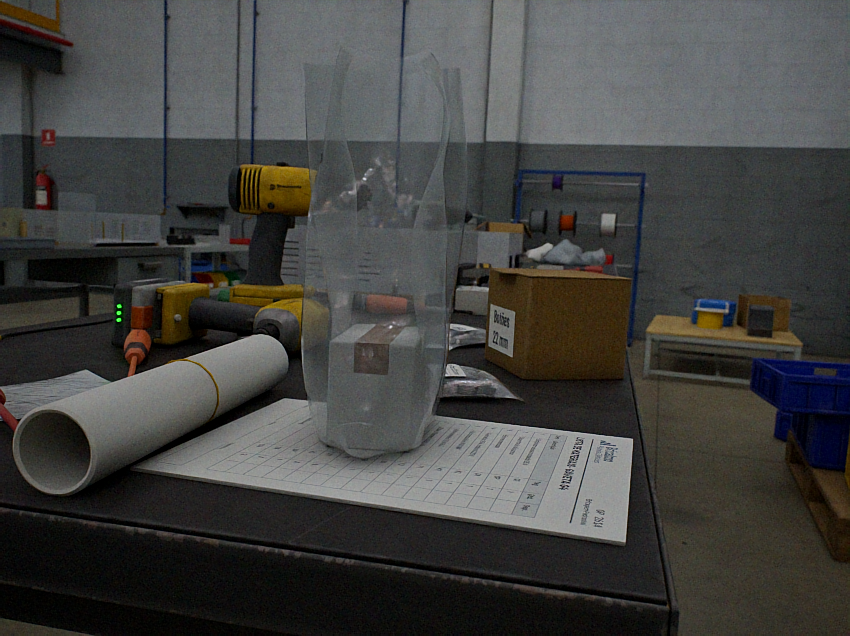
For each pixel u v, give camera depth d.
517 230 4.030
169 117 8.738
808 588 2.262
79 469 0.457
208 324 0.940
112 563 0.396
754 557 2.466
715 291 7.219
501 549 0.383
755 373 3.274
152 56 8.720
